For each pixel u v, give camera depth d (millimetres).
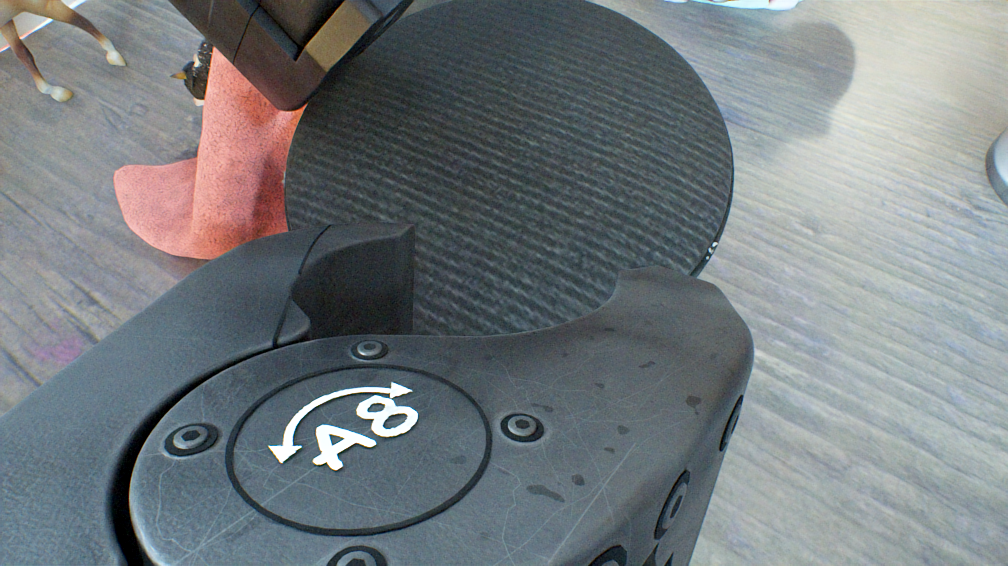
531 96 276
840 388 291
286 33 218
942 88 402
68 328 332
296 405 63
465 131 267
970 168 363
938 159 368
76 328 332
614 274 233
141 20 494
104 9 507
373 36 236
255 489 51
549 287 232
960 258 328
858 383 292
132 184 347
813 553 252
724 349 84
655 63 285
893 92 402
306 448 57
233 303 82
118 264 355
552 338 81
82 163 404
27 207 384
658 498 57
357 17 196
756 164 372
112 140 415
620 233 239
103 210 379
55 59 472
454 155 261
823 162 371
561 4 305
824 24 446
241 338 74
